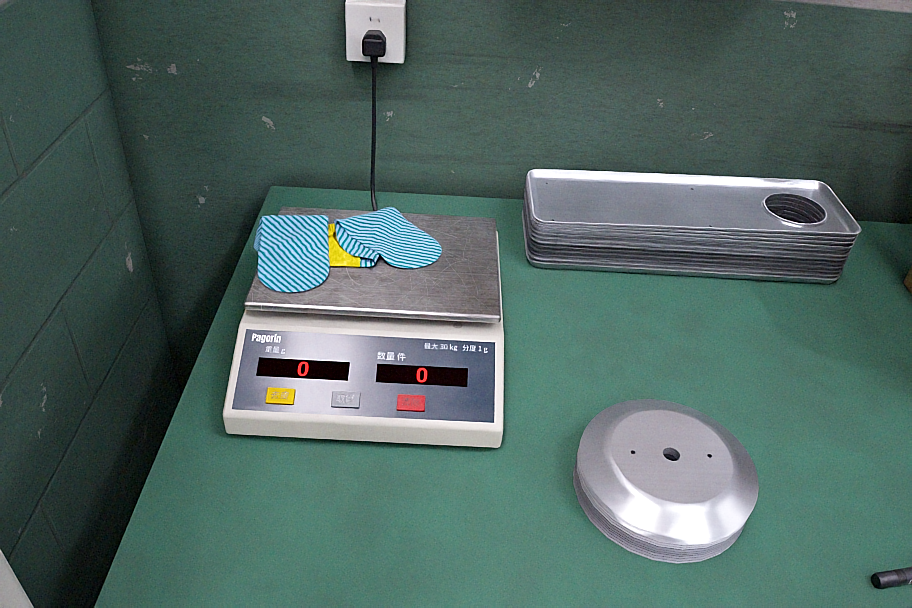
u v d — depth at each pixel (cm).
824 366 96.3
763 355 97.3
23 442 97.1
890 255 119.1
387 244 92.6
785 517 76.7
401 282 87.4
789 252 107.0
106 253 119.6
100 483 121.3
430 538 72.6
